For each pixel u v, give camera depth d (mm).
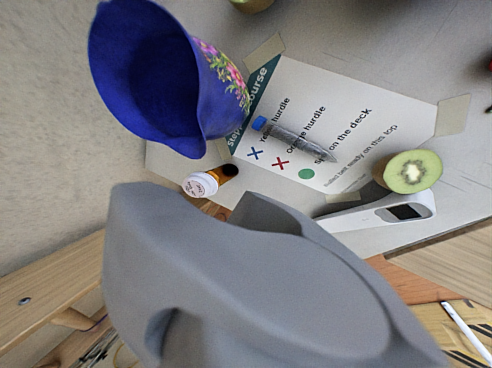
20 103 149
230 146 230
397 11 120
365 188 201
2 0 111
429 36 122
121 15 90
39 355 608
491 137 140
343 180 204
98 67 110
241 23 152
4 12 114
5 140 157
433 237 293
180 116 191
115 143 255
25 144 171
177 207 60
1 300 214
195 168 277
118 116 126
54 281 248
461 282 307
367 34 131
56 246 303
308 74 157
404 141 162
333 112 168
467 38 117
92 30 94
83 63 164
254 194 124
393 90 144
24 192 200
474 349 1018
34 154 183
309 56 150
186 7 159
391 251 340
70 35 145
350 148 181
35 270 251
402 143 163
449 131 147
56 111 173
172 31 99
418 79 135
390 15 122
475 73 124
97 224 355
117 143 257
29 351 517
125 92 130
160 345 57
